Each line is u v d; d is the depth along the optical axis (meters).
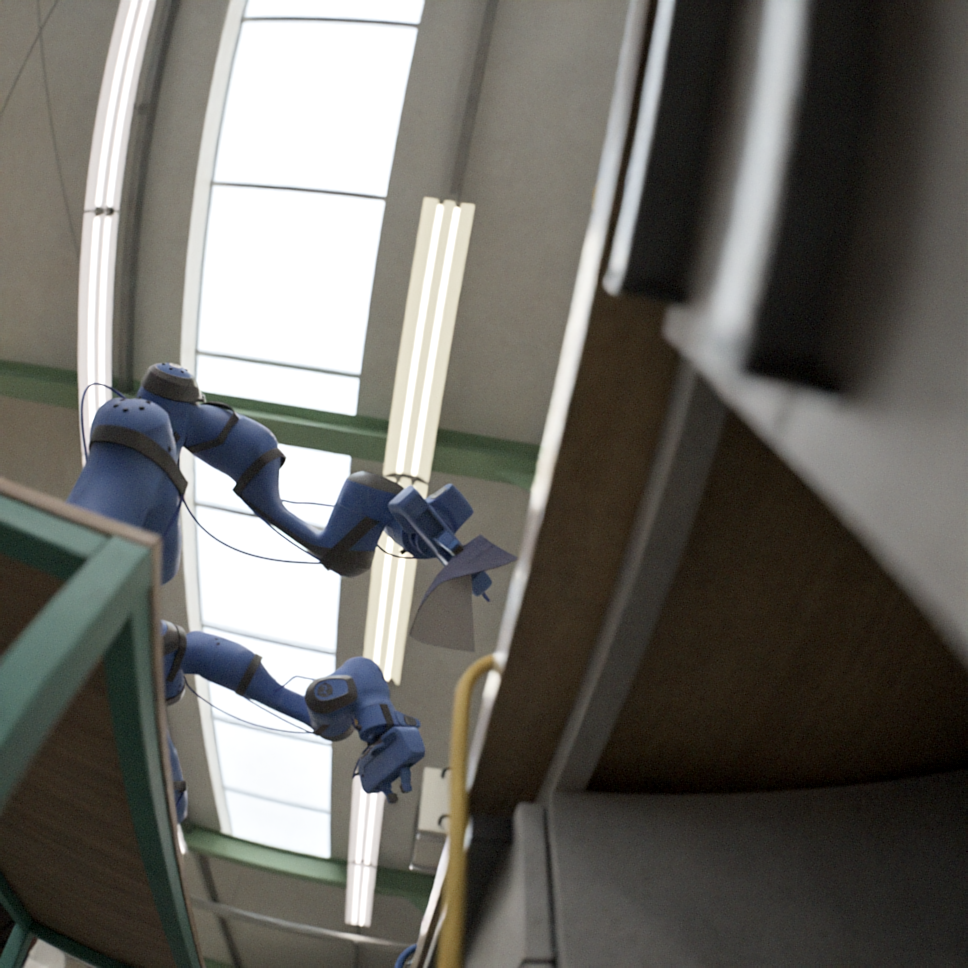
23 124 3.136
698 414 0.340
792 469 0.385
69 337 3.747
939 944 0.287
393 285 3.653
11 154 3.213
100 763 0.455
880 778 0.518
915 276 0.119
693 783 0.500
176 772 0.944
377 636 4.039
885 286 0.132
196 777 5.394
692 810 0.446
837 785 0.516
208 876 6.247
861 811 0.441
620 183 0.322
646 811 0.443
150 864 0.475
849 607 0.428
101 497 0.616
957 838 0.393
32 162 3.254
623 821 0.432
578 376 0.364
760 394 0.200
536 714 0.463
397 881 5.787
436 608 0.850
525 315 3.715
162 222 3.477
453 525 1.069
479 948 0.467
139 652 0.371
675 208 0.288
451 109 3.255
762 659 0.445
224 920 6.793
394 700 4.850
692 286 0.281
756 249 0.139
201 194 3.515
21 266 3.536
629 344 0.357
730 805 0.453
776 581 0.417
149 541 0.369
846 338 0.149
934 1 0.096
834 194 0.146
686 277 0.291
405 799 5.357
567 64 3.137
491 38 3.082
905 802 0.447
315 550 1.059
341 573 1.061
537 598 0.422
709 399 0.337
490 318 3.724
